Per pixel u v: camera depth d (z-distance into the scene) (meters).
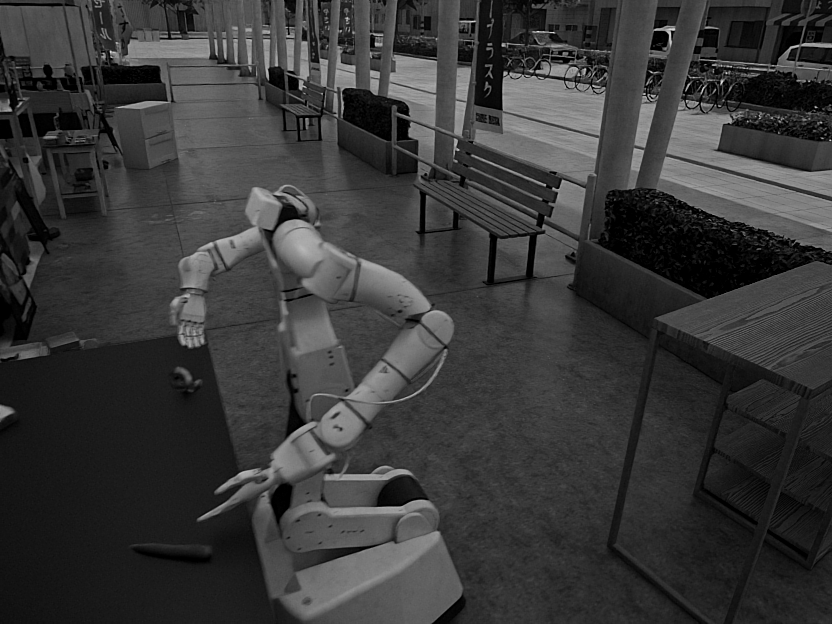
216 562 1.271
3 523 1.353
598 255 4.327
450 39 7.065
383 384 1.341
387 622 1.822
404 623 1.853
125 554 1.284
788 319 1.992
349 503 2.014
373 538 1.888
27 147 9.269
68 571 1.241
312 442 1.306
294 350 1.550
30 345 2.441
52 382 1.877
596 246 4.345
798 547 2.345
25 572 1.236
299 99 12.042
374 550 1.873
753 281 3.291
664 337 3.855
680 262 3.780
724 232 3.487
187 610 1.166
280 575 1.877
